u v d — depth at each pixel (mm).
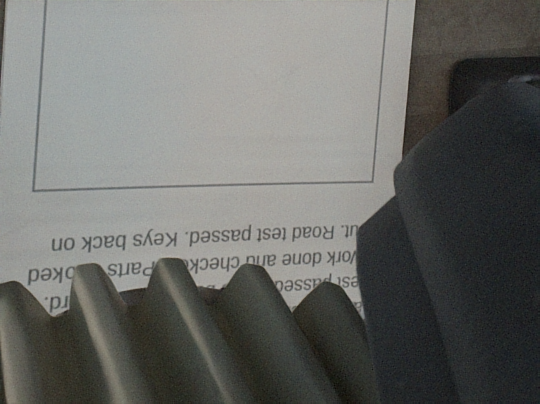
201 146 294
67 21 275
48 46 273
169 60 287
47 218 278
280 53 300
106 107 281
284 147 304
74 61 277
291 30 301
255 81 298
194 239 296
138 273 290
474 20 330
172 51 287
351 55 310
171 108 289
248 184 301
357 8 309
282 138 304
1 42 272
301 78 304
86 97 279
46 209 278
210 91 293
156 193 290
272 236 306
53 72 275
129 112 284
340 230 315
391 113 317
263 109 300
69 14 275
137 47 283
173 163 291
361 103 313
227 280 301
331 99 309
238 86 296
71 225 281
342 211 314
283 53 301
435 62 326
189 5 288
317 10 303
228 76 295
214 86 293
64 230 281
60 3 273
